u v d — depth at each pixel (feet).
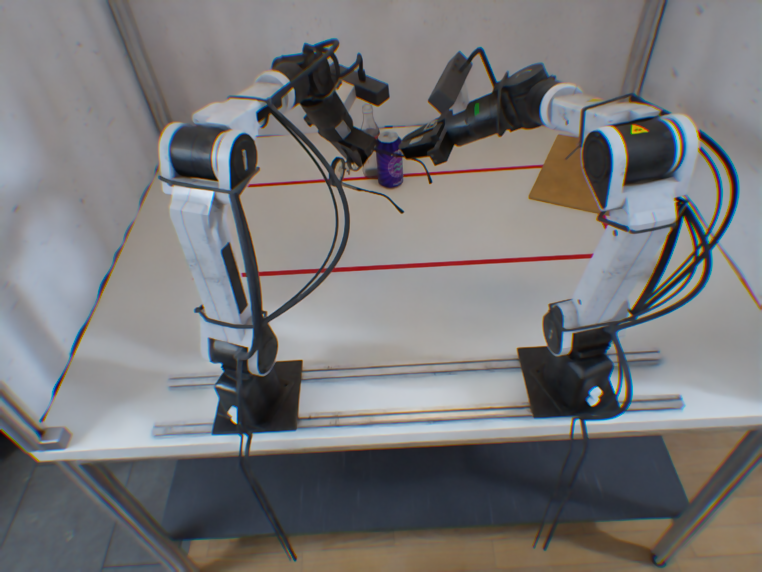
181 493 4.339
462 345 3.107
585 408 2.684
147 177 4.407
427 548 4.645
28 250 2.949
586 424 2.724
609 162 1.764
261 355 2.469
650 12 4.059
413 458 4.411
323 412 2.866
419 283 3.467
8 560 4.811
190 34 4.224
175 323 3.371
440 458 4.396
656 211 1.832
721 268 3.383
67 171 3.355
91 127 3.612
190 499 4.300
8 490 5.266
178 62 4.363
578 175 4.115
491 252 3.620
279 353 3.155
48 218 3.116
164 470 5.300
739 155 3.272
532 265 3.511
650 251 1.959
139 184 4.302
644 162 1.769
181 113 4.693
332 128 2.884
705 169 3.646
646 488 4.122
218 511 4.219
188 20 4.150
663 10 4.083
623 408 2.353
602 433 2.865
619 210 1.877
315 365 3.079
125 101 4.125
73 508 5.098
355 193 4.170
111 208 3.843
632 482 4.160
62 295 3.217
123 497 3.467
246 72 4.444
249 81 4.498
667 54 4.054
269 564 4.641
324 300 3.421
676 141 1.767
